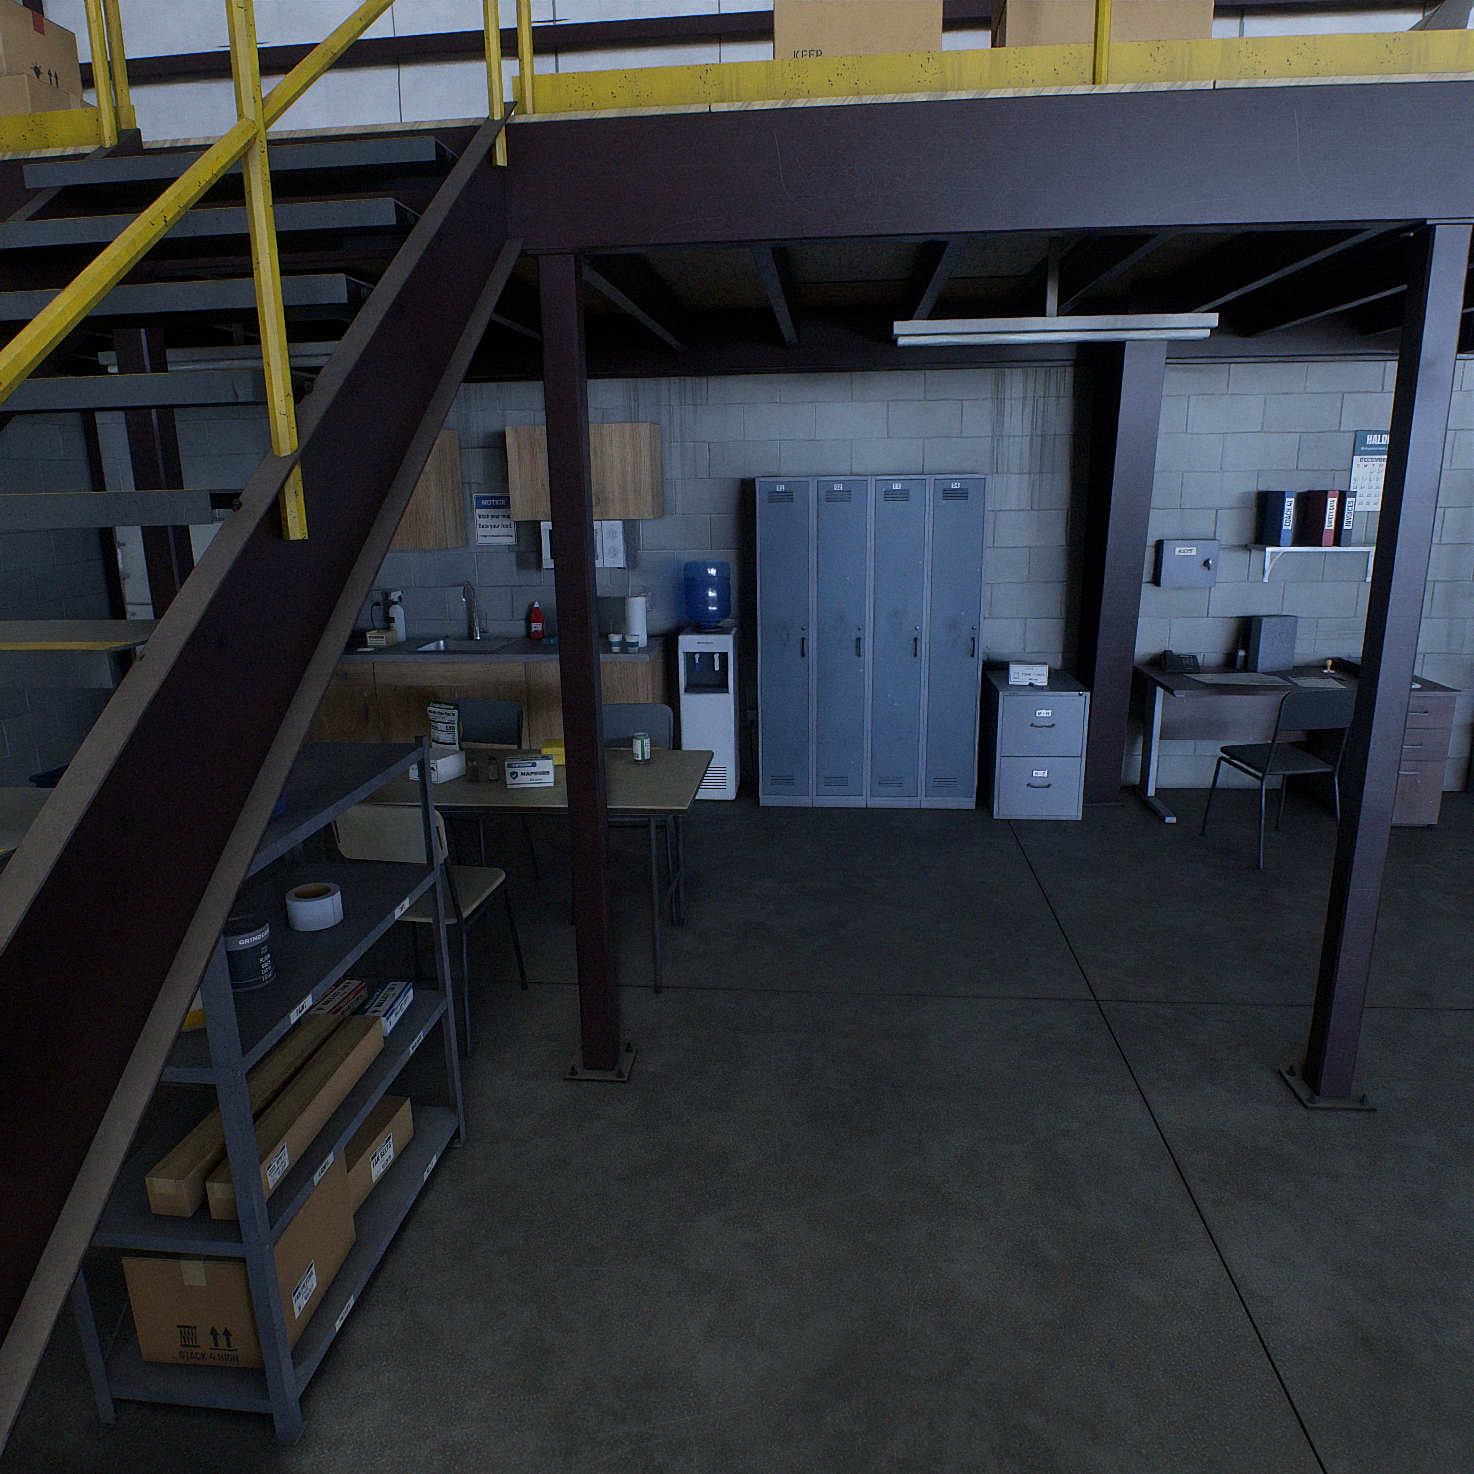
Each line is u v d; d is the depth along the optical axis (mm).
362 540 1885
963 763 5755
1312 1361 2158
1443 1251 2452
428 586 6296
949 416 5750
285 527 1595
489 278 2548
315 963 2213
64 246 2301
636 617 5816
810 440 5862
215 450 6221
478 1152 2911
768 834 5473
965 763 5754
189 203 1308
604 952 3186
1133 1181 2737
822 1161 2848
